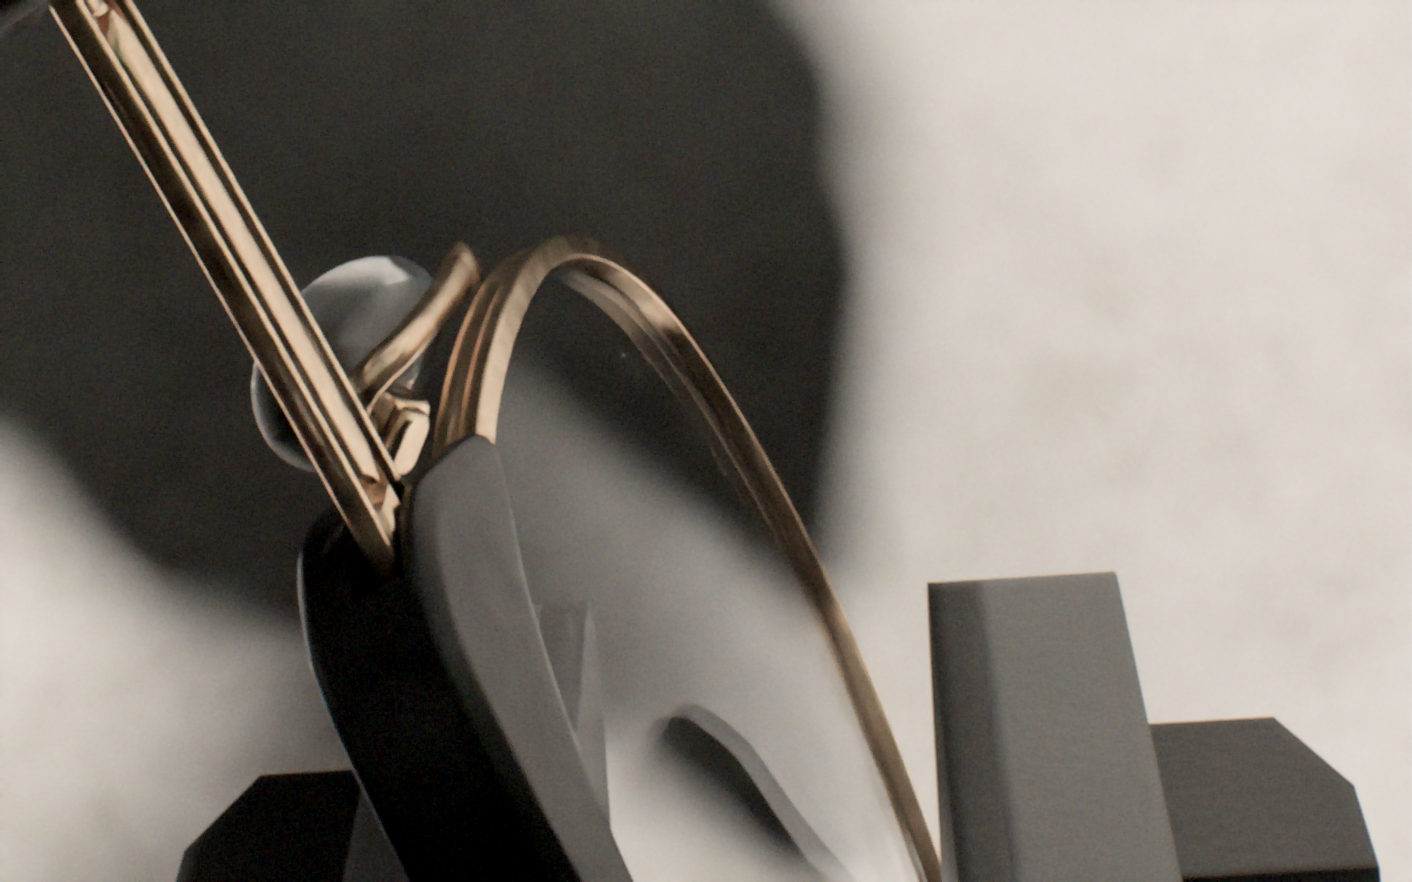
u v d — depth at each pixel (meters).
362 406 0.108
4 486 0.151
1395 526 0.146
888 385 0.145
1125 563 0.148
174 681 0.153
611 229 0.144
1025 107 0.141
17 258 0.147
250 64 0.143
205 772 0.155
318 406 0.106
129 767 0.155
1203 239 0.142
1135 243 0.142
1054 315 0.144
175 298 0.147
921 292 0.144
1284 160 0.140
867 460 0.147
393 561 0.106
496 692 0.106
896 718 0.151
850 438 0.146
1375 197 0.141
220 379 0.148
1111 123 0.141
